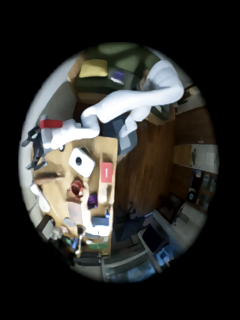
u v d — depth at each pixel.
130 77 0.577
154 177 1.453
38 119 0.177
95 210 0.339
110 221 0.382
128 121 0.459
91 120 0.189
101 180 0.311
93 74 0.394
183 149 1.224
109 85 0.531
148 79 0.106
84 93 0.576
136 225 0.852
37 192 0.159
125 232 0.806
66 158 0.259
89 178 0.309
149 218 1.709
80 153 0.248
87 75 0.377
